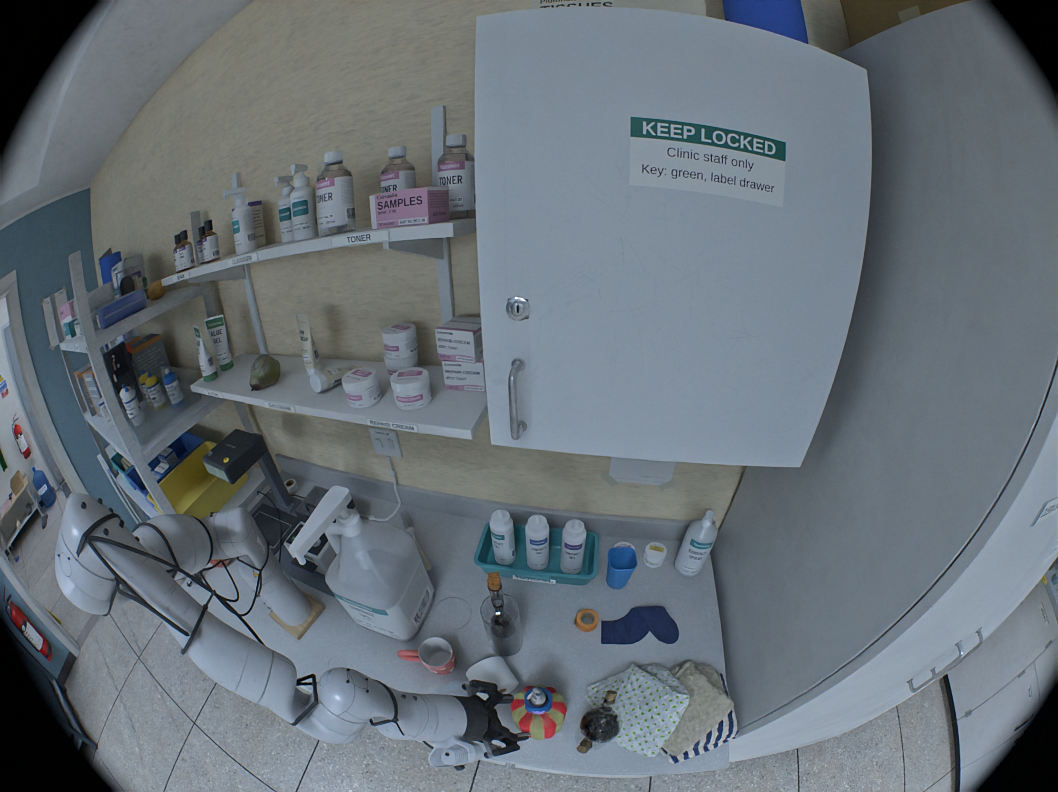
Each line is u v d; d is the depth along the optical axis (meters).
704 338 0.395
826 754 0.636
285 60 0.467
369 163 0.590
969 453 0.165
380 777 0.741
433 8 0.415
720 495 0.817
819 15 0.282
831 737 0.654
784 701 0.336
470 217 0.570
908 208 0.236
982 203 0.120
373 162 0.588
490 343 0.445
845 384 0.401
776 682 0.382
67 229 0.576
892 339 0.298
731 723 0.417
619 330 0.410
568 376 0.448
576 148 0.324
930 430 0.227
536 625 0.690
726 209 0.325
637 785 0.770
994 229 0.114
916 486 0.236
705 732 0.402
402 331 0.653
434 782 0.771
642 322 0.401
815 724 0.400
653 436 0.467
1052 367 0.066
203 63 0.431
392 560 0.578
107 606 0.110
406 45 0.460
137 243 0.771
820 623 0.340
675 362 0.415
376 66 0.485
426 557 0.839
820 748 0.678
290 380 0.702
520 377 0.460
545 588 0.777
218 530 0.451
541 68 0.285
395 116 0.538
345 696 0.241
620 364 0.429
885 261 0.299
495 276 0.405
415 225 0.422
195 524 0.338
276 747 0.700
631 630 0.666
